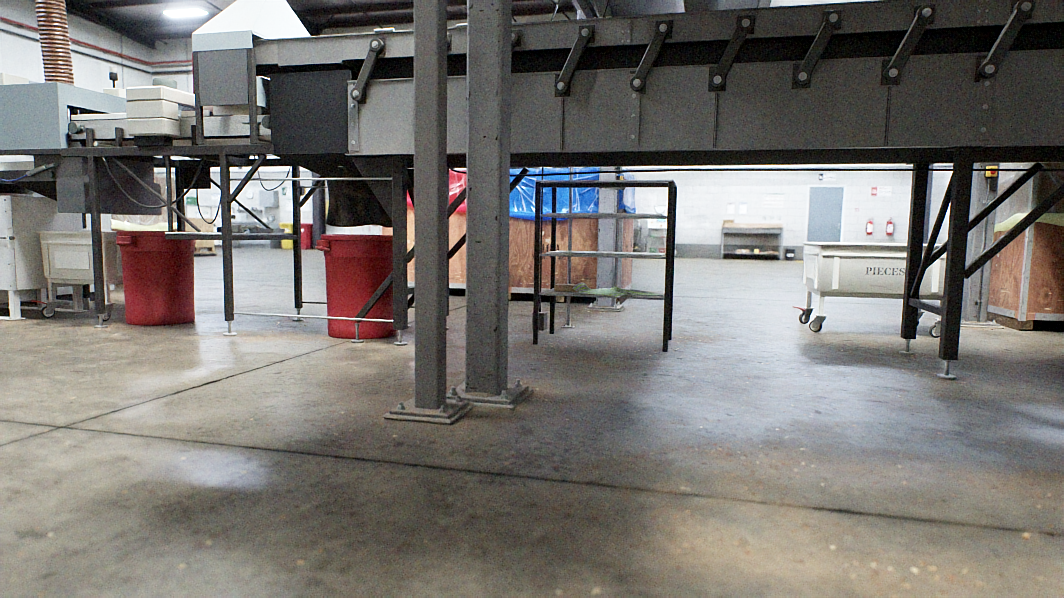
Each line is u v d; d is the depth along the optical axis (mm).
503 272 2874
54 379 3192
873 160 4201
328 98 4229
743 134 3626
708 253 20041
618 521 1717
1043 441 2449
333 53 4173
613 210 6248
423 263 2602
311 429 2462
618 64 3850
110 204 5036
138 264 4894
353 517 1718
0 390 2967
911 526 1714
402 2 20559
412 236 7525
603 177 6241
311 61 4215
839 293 5034
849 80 3473
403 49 4057
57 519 1680
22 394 2903
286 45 4247
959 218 3417
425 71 2526
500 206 2798
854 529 1691
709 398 3014
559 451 2257
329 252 4459
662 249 19122
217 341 4314
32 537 1582
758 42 3656
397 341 4417
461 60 4077
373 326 4500
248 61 4253
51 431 2392
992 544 1620
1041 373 3684
